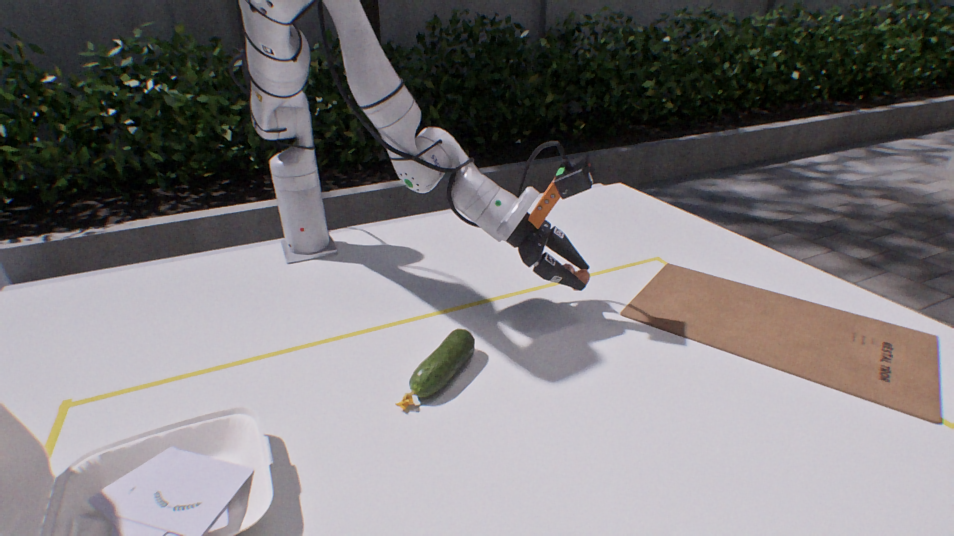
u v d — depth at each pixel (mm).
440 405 685
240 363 774
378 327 853
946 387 698
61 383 741
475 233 1193
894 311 867
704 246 1107
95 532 508
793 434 628
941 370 729
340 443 629
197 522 508
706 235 1158
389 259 1080
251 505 541
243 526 522
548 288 958
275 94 812
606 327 841
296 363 772
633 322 852
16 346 825
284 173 1002
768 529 517
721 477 574
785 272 996
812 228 3312
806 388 701
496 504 549
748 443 617
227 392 717
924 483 562
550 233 848
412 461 602
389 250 1119
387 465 598
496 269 1030
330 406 688
